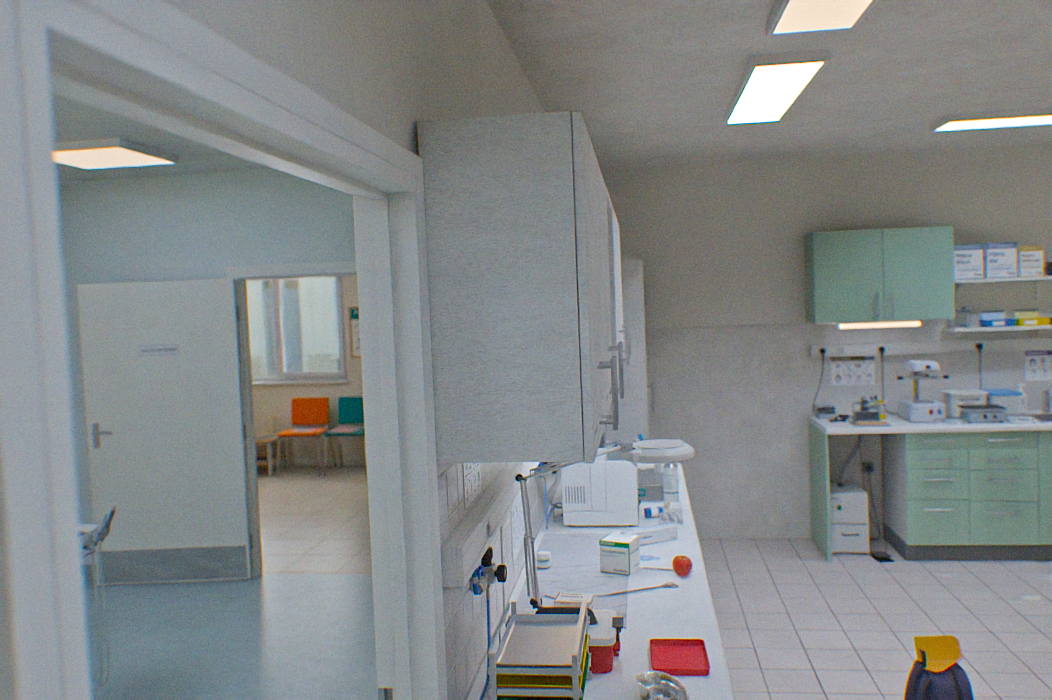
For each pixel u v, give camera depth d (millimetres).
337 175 1388
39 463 610
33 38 619
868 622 4675
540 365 1731
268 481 9144
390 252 1668
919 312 5783
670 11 2847
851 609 4872
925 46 3396
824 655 4280
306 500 8173
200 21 899
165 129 1007
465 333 1747
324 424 9872
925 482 5591
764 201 6204
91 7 687
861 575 5434
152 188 5849
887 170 6081
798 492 6279
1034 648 4263
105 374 5763
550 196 1709
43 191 624
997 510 5542
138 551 5824
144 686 4241
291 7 1141
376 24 1518
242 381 5829
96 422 5779
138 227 5878
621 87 3866
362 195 1594
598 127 4768
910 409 5736
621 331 3750
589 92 3937
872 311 5822
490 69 2708
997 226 6007
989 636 4427
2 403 577
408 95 1716
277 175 5728
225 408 5780
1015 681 3922
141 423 5781
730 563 5778
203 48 863
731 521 6354
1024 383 6034
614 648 2115
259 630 4918
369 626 4910
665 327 6346
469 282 1740
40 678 604
